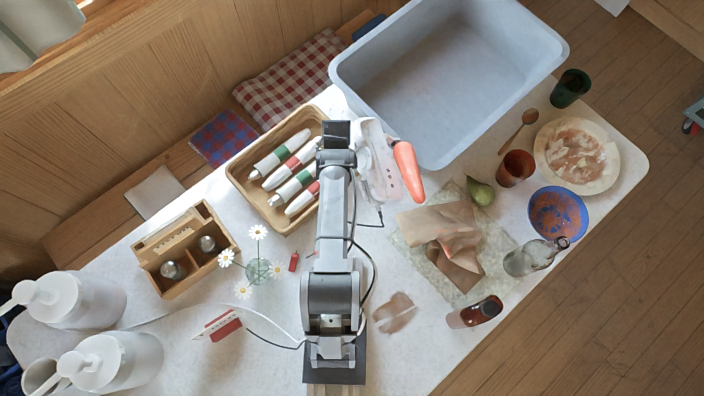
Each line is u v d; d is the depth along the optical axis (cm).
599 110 209.8
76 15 91.8
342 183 77.1
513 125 123.4
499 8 122.3
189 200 114.7
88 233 141.9
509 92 126.5
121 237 141.7
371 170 92.5
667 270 185.0
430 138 121.3
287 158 118.5
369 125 97.6
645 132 206.3
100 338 85.2
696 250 188.0
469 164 119.3
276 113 152.1
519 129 121.3
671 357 173.7
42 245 151.7
